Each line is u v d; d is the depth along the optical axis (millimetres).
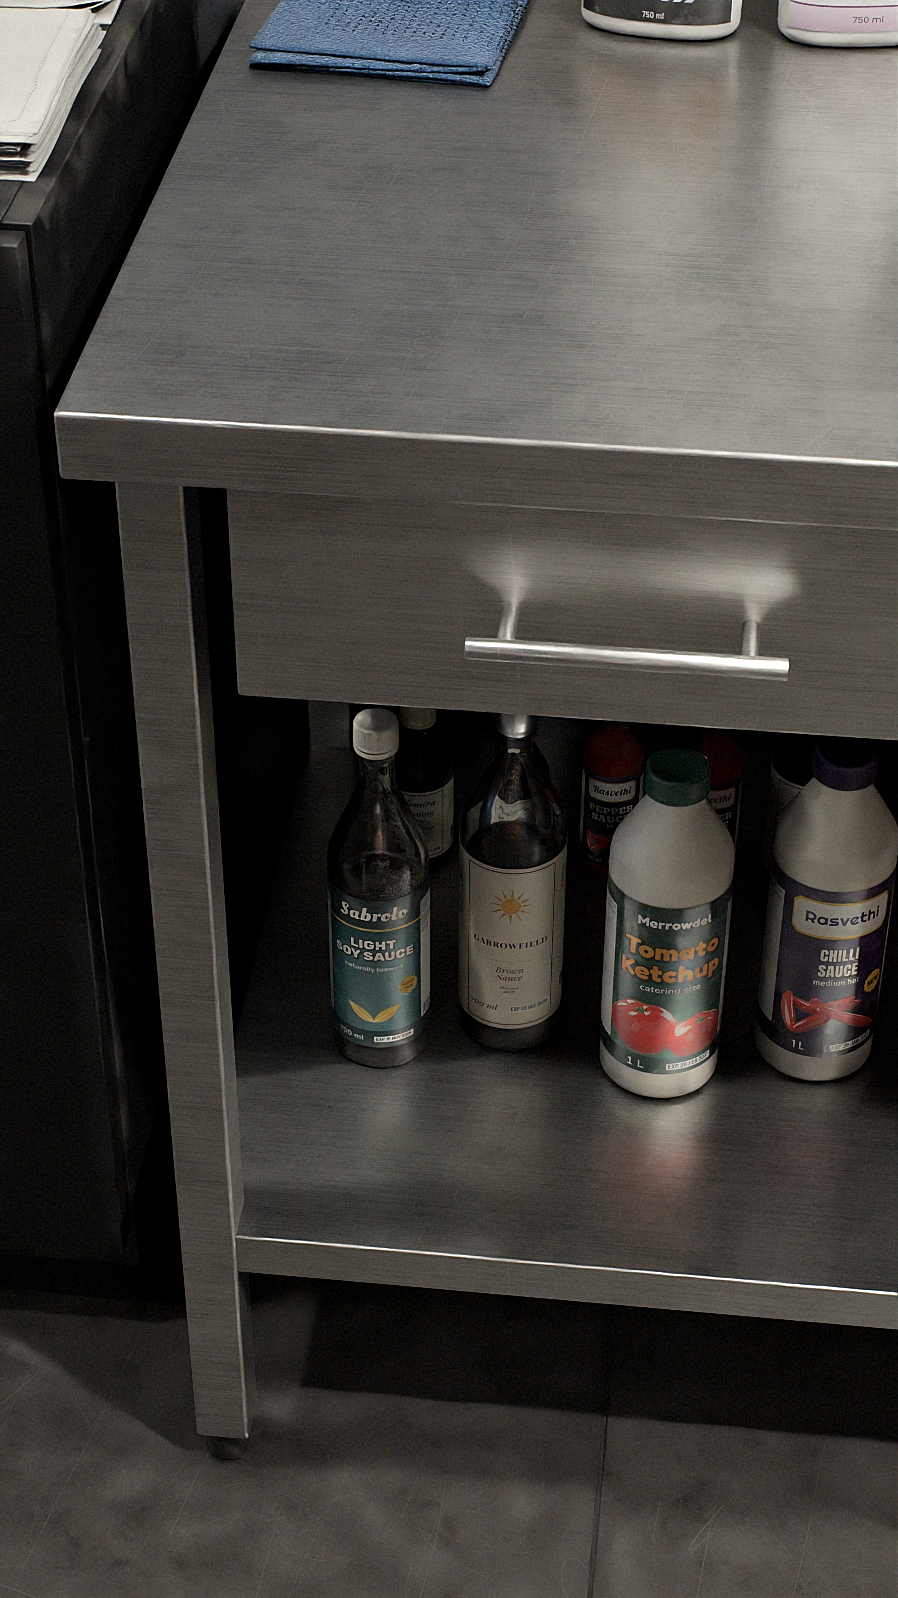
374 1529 1879
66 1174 1928
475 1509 1892
